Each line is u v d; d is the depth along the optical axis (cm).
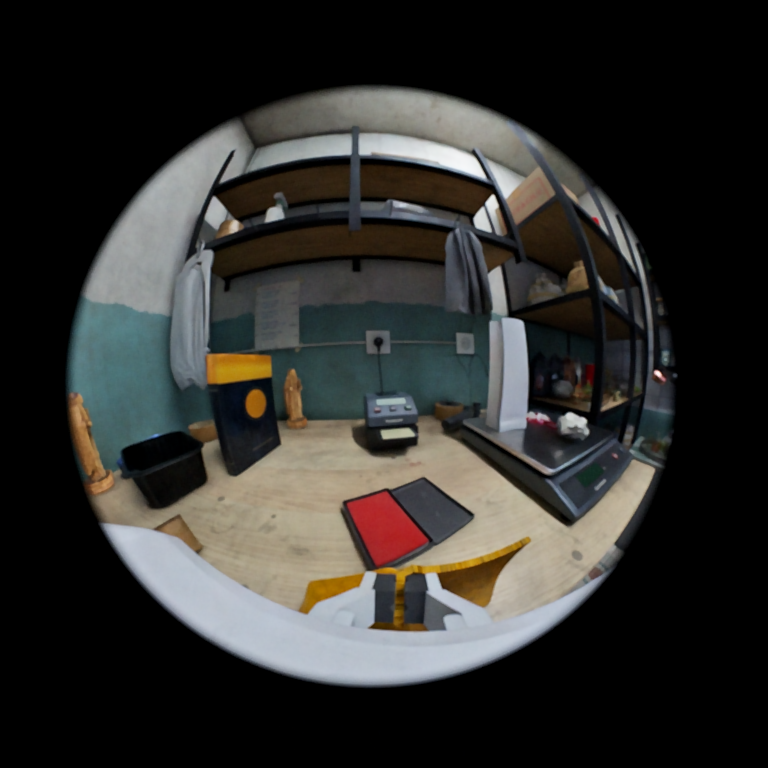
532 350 63.3
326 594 8.0
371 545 13.3
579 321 43.2
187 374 31.9
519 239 34.7
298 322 56.1
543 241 40.1
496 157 40.9
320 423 57.1
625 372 47.5
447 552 12.3
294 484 24.9
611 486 10.1
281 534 14.8
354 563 12.1
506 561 5.8
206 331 31.7
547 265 54.8
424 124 31.2
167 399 35.5
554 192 19.6
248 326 55.0
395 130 37.7
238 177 25.7
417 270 56.1
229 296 52.4
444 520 16.6
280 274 53.1
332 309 56.5
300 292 54.8
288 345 56.9
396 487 23.6
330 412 61.2
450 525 15.7
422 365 60.9
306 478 26.9
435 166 29.8
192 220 29.6
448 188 39.0
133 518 7.3
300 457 34.2
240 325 54.6
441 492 21.7
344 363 59.2
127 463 11.0
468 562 5.1
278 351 57.1
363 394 61.0
